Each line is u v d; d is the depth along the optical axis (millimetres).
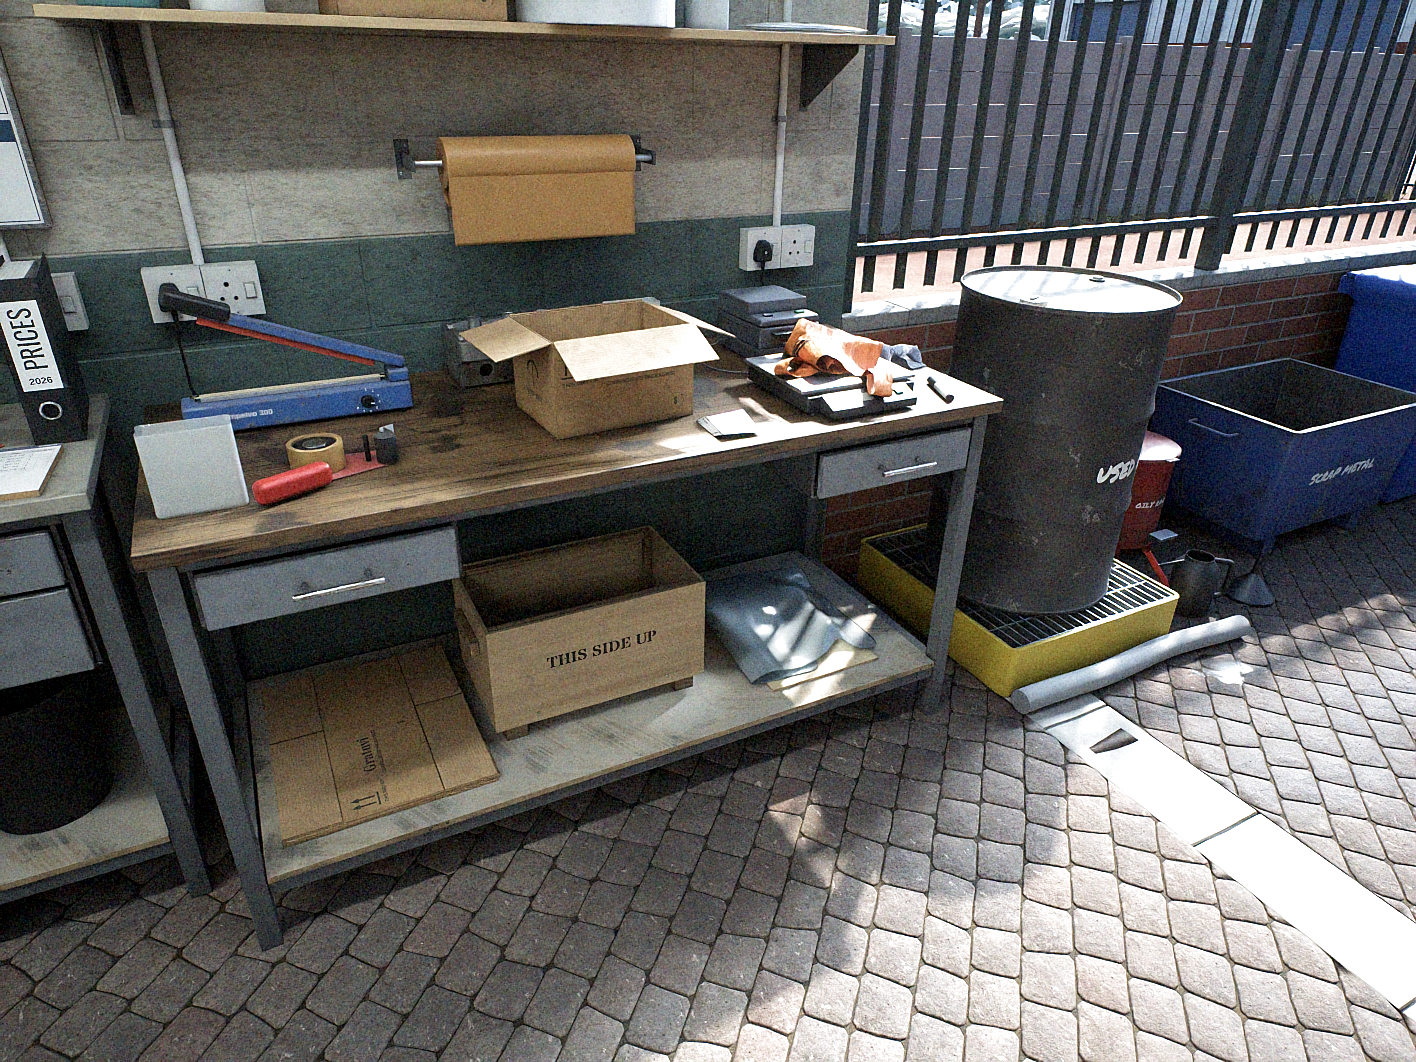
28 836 1790
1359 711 2517
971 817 2133
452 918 1855
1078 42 2763
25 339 1542
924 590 2750
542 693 2042
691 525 2728
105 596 1560
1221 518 3306
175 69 1718
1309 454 3082
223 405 1733
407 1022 1654
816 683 2282
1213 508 3324
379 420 1848
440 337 2154
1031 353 2323
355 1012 1669
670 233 2311
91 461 1564
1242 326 3568
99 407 1796
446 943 1803
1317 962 1804
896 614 2911
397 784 1904
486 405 1939
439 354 2169
